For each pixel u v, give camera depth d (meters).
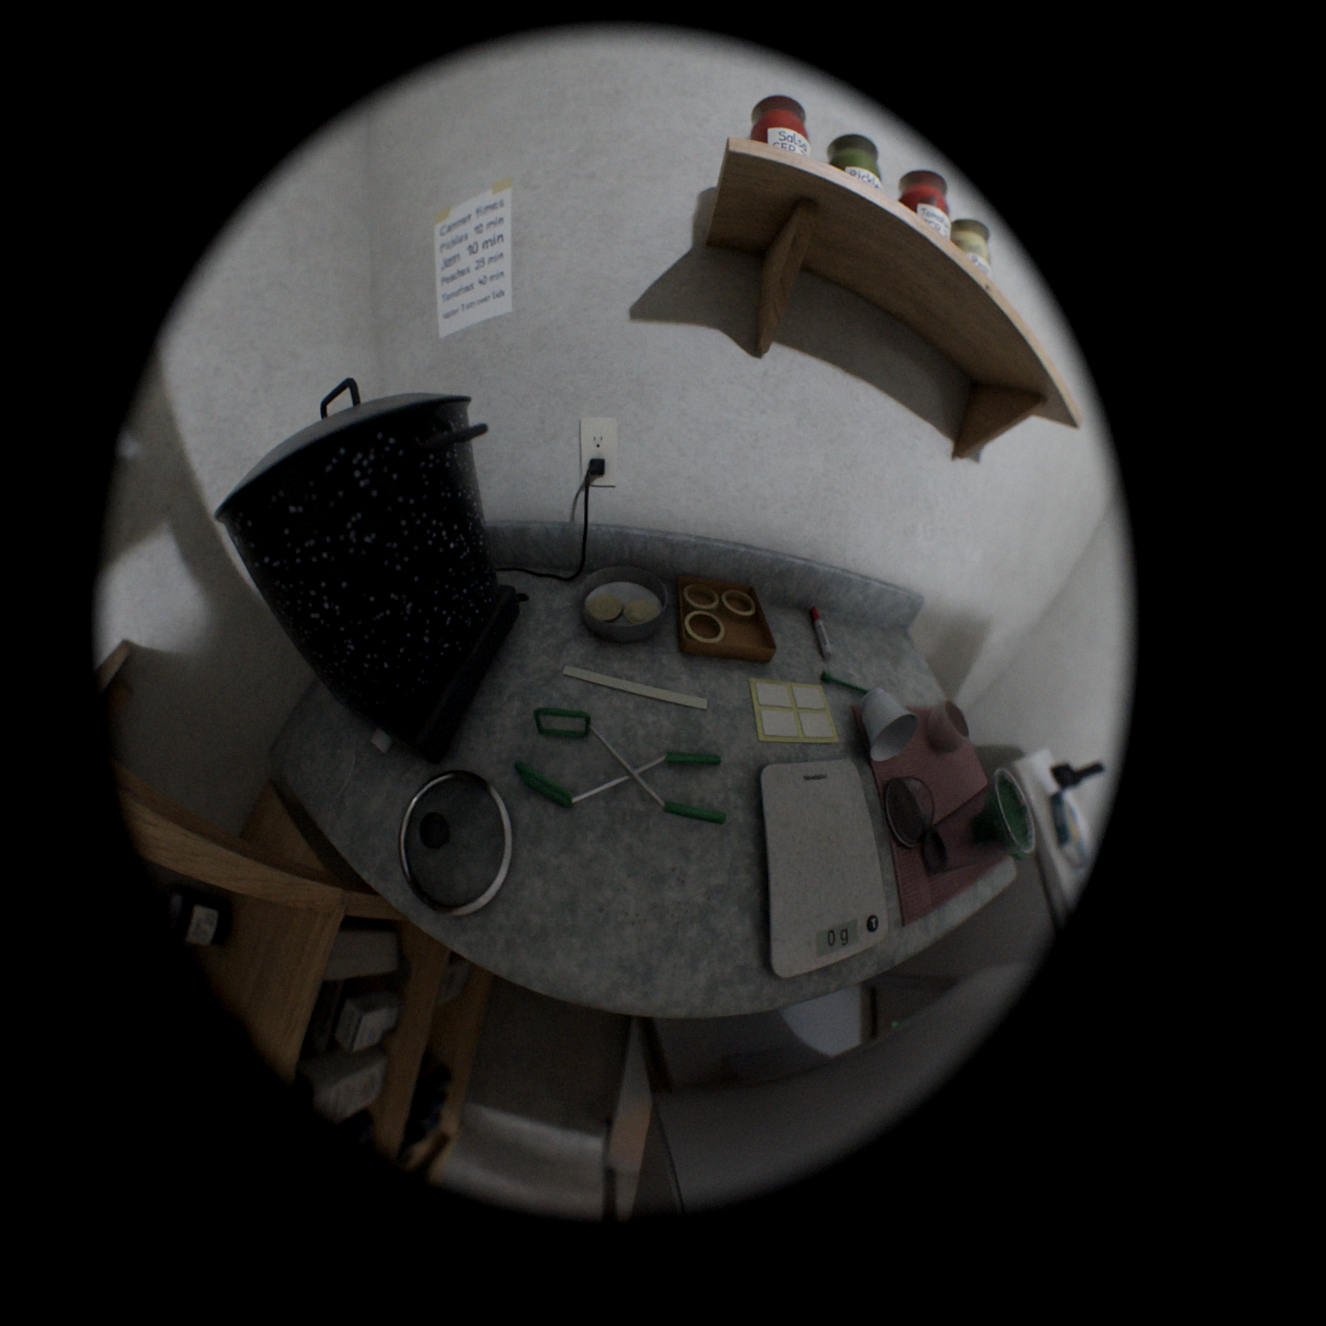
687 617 0.446
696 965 0.139
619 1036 0.370
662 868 0.212
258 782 0.164
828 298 0.178
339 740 0.262
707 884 0.196
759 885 0.186
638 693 0.362
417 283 0.225
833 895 0.147
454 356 0.333
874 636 0.444
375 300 0.224
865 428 0.279
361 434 0.114
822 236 0.090
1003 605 0.280
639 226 0.182
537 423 0.413
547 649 0.420
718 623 0.438
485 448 0.451
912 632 0.471
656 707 0.350
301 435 0.086
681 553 0.502
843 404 0.273
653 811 0.255
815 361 0.251
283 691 0.250
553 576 0.559
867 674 0.370
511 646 0.423
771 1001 0.098
